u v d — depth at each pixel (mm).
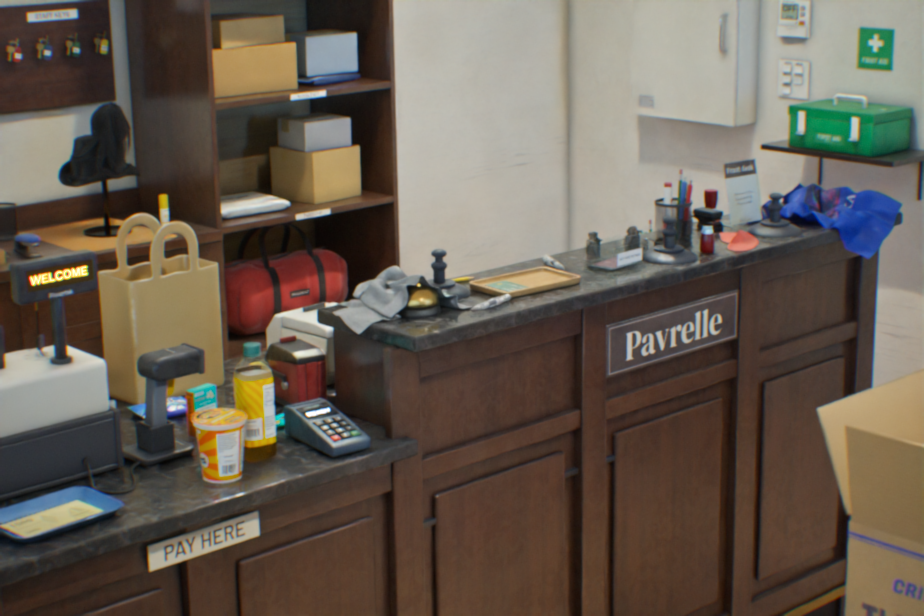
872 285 4040
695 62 5738
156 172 5075
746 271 3695
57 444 2850
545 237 6441
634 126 6168
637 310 3480
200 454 2875
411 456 3071
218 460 2858
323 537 3017
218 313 3375
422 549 3177
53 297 2836
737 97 5656
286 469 2932
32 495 2830
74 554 2619
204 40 4755
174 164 4992
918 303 5409
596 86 6270
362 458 2989
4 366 2857
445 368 3139
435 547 3222
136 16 4993
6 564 2551
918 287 5398
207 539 2826
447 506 3215
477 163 6129
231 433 2850
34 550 2602
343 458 2982
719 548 3856
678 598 3764
